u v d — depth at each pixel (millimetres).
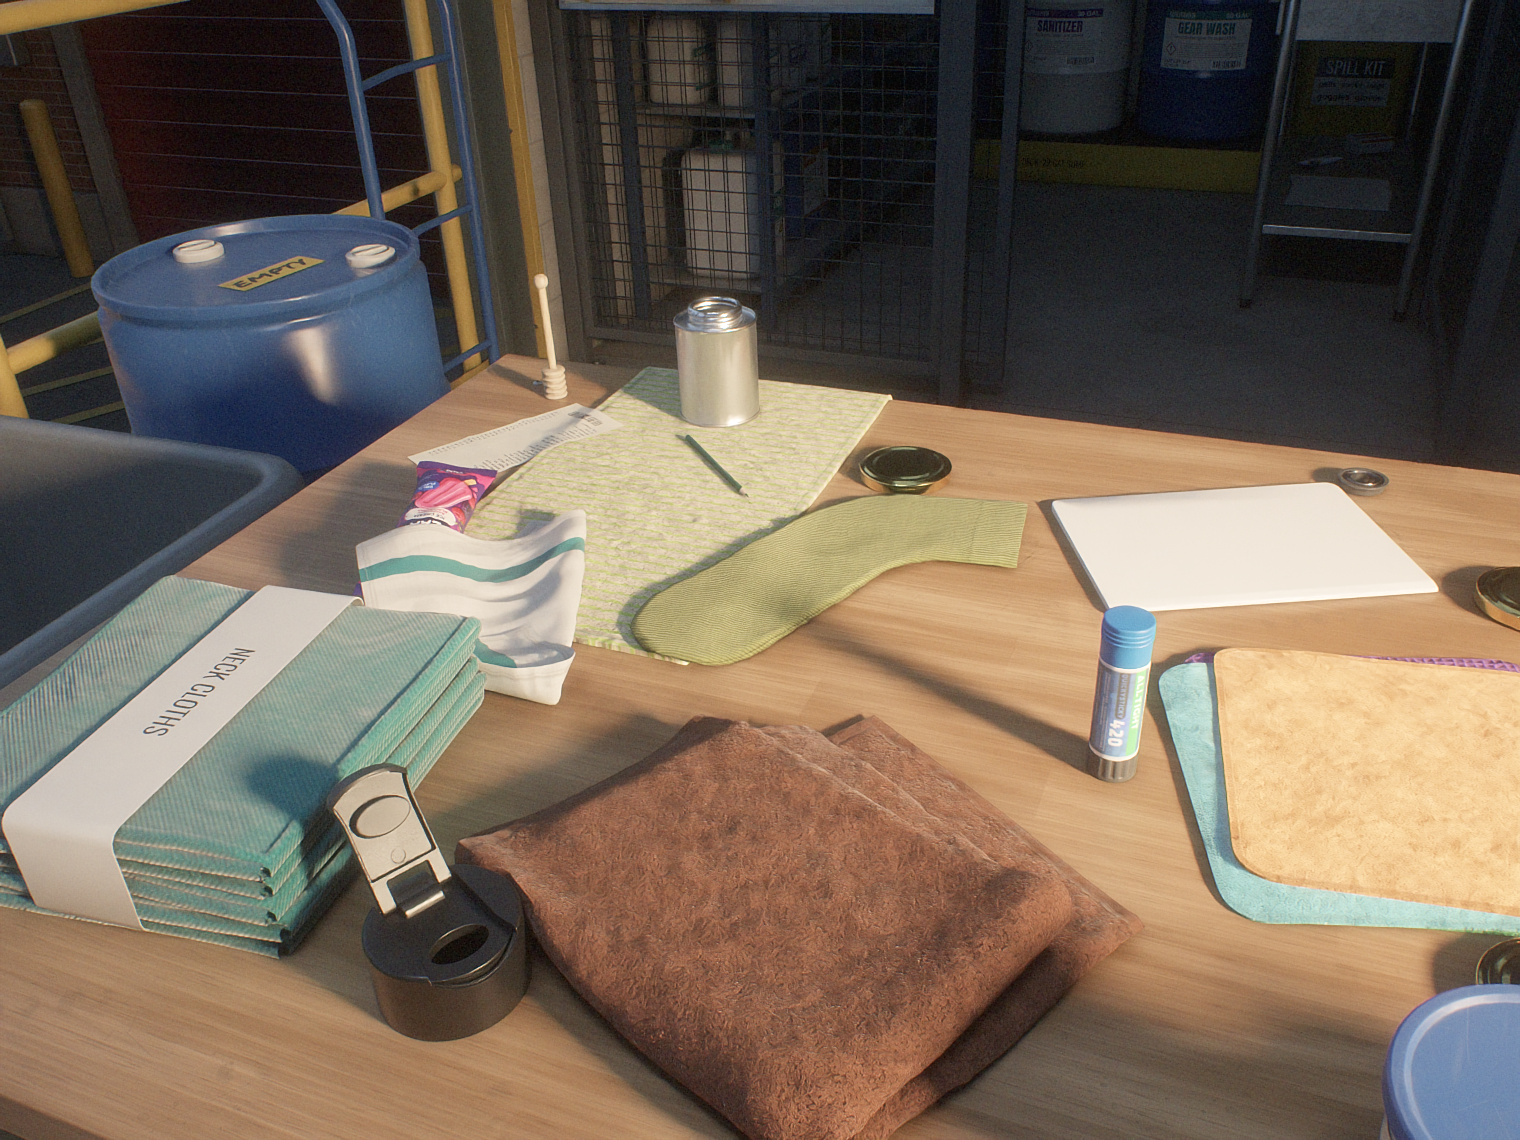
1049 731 711
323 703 661
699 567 872
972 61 2777
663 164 3898
